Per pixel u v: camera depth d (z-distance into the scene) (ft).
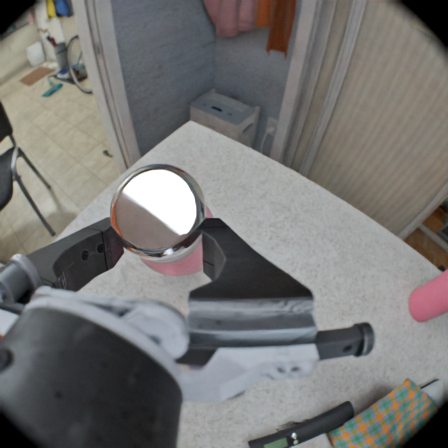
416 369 1.000
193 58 3.498
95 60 2.321
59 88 7.160
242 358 0.218
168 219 0.427
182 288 1.280
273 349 0.227
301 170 4.796
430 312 1.019
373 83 2.667
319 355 0.236
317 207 1.566
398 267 1.356
